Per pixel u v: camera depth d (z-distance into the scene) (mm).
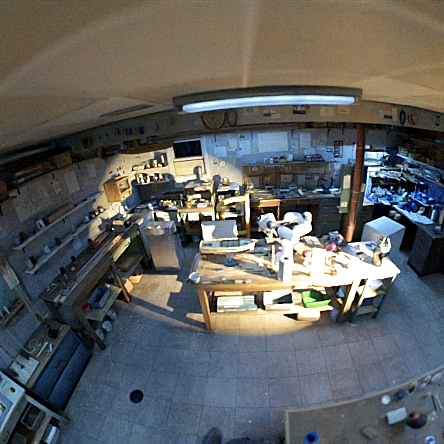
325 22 288
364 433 580
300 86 1066
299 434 708
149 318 2487
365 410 713
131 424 1243
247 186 3936
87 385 1559
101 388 1556
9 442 537
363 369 1473
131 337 2207
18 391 802
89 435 1052
